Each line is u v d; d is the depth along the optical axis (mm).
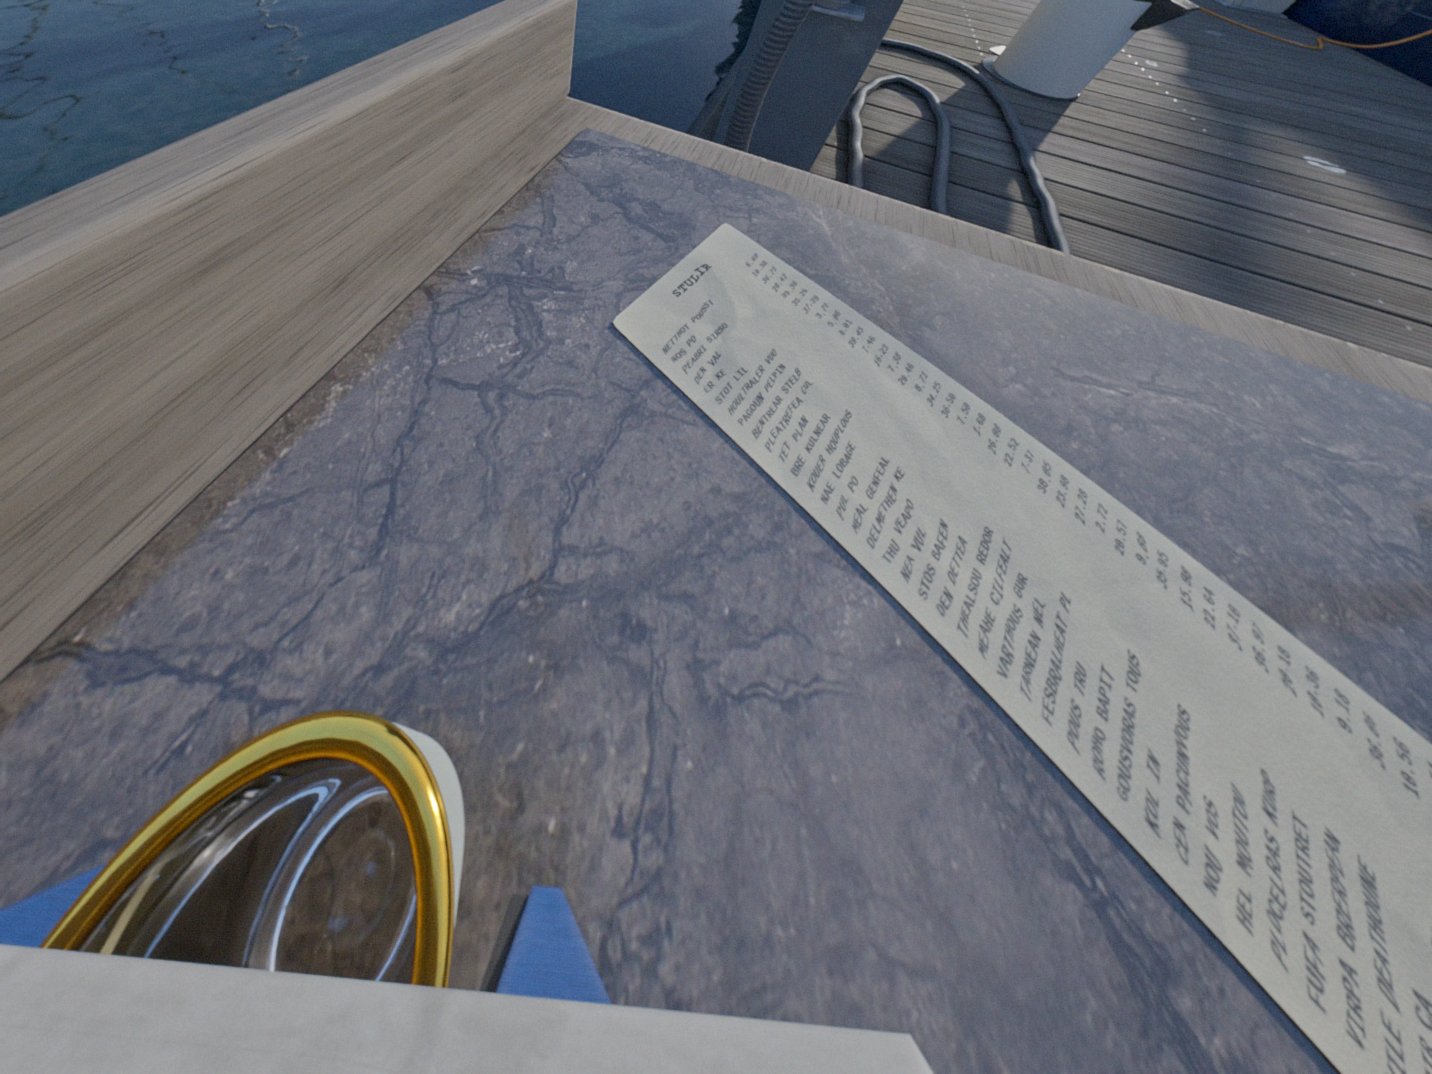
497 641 90
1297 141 1774
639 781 79
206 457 108
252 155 107
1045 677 95
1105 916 74
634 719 84
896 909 73
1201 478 130
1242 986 71
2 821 70
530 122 222
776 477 117
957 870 76
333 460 110
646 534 106
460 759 79
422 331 137
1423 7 3052
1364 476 136
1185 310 181
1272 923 75
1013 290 177
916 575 105
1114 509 121
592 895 71
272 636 87
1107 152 1527
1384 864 81
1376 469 138
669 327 147
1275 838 82
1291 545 120
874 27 973
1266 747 91
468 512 105
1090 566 111
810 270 173
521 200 184
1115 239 1178
